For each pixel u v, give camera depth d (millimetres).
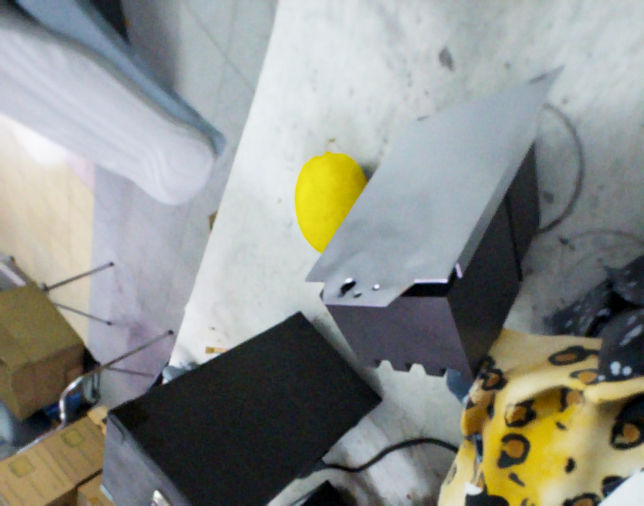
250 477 413
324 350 534
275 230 530
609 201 322
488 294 281
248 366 475
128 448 398
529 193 320
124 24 1543
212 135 64
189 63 1453
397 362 320
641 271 304
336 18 378
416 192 282
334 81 401
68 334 2019
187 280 2049
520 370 287
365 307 282
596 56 300
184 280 2063
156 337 2315
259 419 448
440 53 343
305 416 474
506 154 259
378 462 620
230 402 443
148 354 2678
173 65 1498
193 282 2027
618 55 295
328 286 272
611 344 269
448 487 381
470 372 286
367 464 632
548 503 264
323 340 542
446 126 309
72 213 2410
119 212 2123
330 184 383
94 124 51
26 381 1976
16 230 2990
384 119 389
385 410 562
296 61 414
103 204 2175
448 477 399
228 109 1441
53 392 2230
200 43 1394
